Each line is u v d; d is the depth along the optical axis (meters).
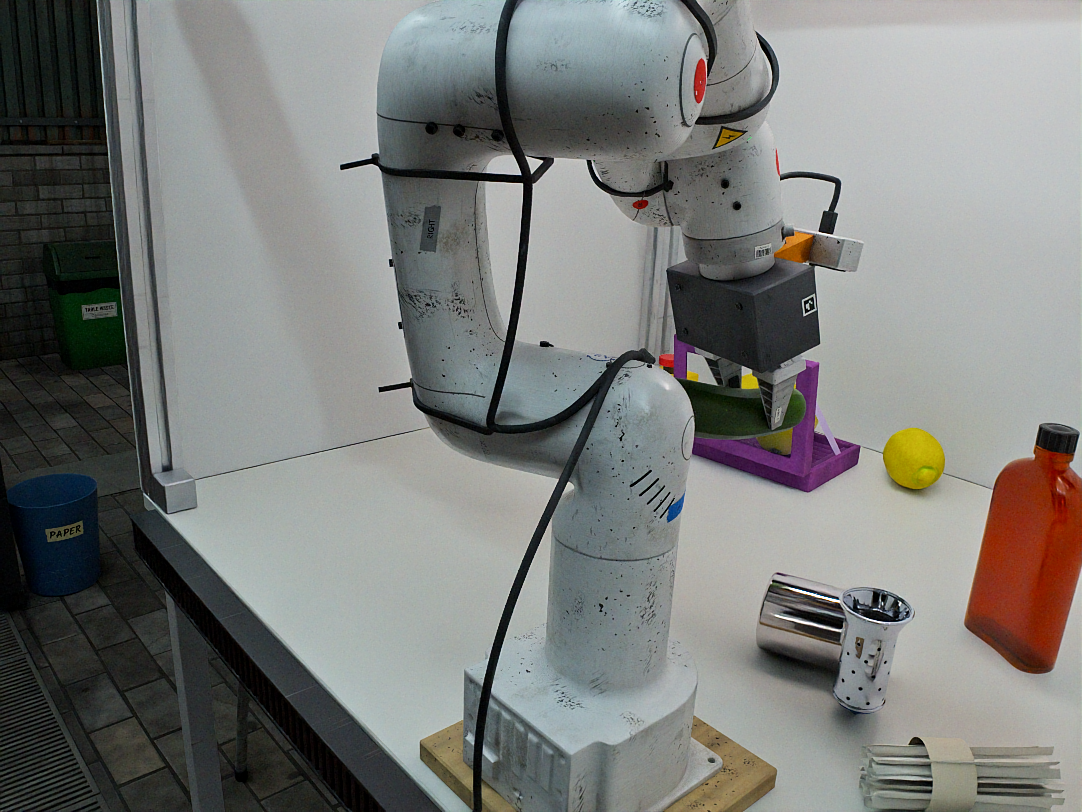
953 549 0.961
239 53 0.959
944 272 1.136
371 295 1.153
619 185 0.606
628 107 0.392
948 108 1.094
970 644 0.778
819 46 1.214
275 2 0.970
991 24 1.035
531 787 0.526
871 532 0.996
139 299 0.920
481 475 1.110
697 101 0.409
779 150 1.294
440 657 0.730
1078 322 1.020
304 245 1.072
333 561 0.880
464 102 0.423
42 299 4.534
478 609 0.806
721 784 0.574
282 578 0.842
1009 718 0.676
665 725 0.528
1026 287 1.059
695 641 0.769
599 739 0.503
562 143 0.422
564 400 0.498
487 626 0.779
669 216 0.650
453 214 0.483
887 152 1.167
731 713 0.674
